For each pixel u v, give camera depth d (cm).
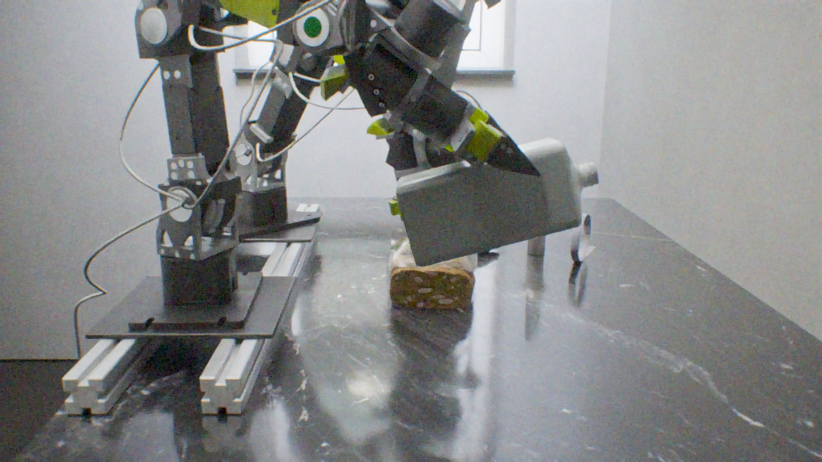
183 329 79.2
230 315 81.0
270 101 114.9
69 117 231.0
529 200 72.4
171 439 65.7
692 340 88.8
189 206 76.4
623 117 212.6
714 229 152.3
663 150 181.1
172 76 78.5
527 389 75.8
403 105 69.8
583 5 224.7
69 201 237.9
